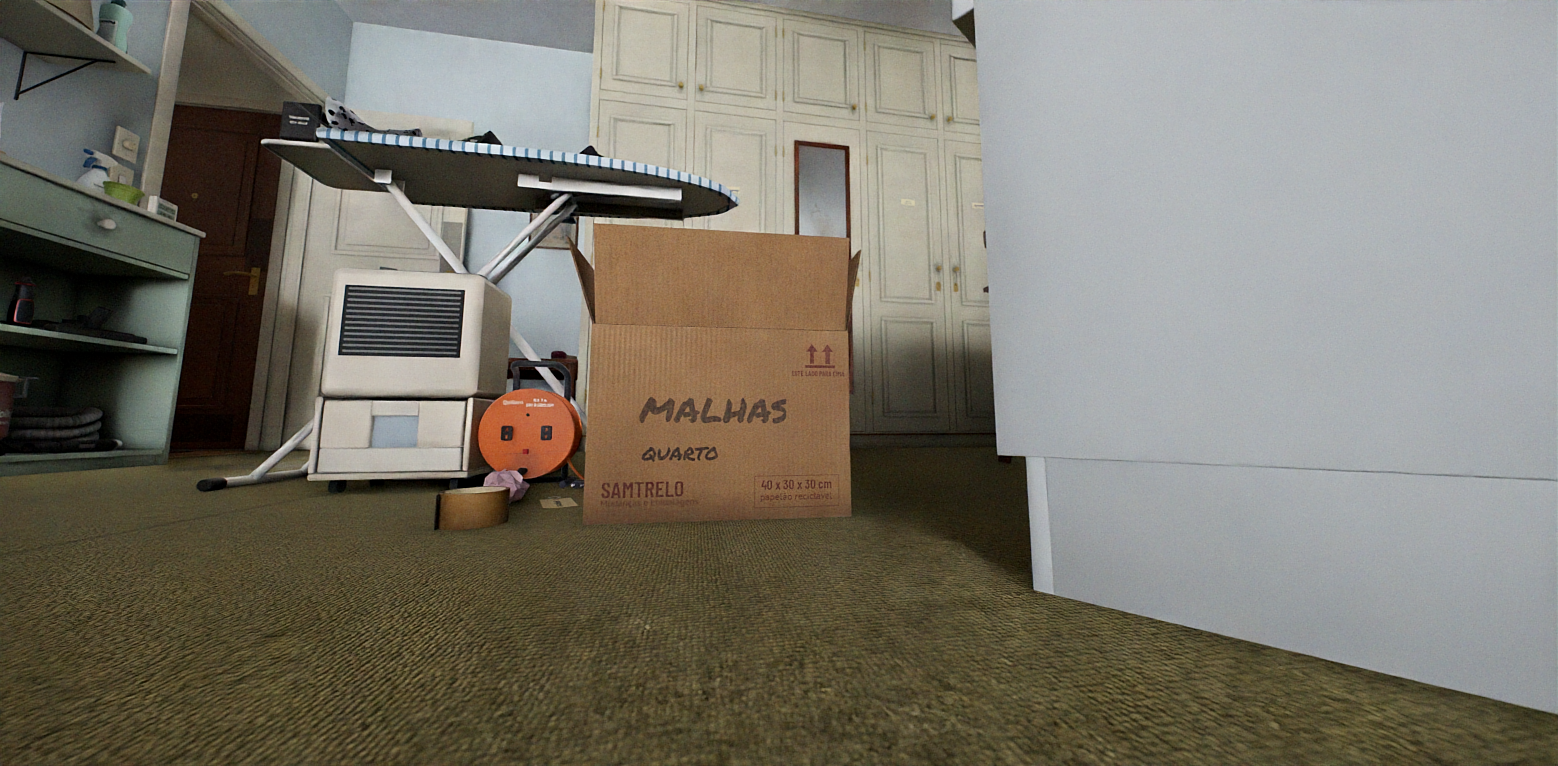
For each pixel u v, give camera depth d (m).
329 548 0.555
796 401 0.749
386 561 0.502
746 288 0.743
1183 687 0.259
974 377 2.987
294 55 2.692
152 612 0.366
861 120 3.050
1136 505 0.363
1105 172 0.395
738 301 0.744
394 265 2.879
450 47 3.233
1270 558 0.309
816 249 0.751
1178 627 0.335
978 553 0.528
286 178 2.949
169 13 2.054
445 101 3.187
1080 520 0.389
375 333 1.028
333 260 2.822
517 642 0.314
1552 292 0.243
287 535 0.621
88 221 1.517
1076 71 0.417
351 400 1.083
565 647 0.307
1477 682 0.250
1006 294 0.447
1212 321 0.339
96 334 1.570
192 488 1.089
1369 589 0.279
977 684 0.262
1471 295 0.261
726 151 2.855
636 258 0.714
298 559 0.510
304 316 2.761
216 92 2.942
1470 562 0.255
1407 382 0.274
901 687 0.260
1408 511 0.271
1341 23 0.304
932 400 2.917
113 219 1.582
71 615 0.360
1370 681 0.265
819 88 3.018
